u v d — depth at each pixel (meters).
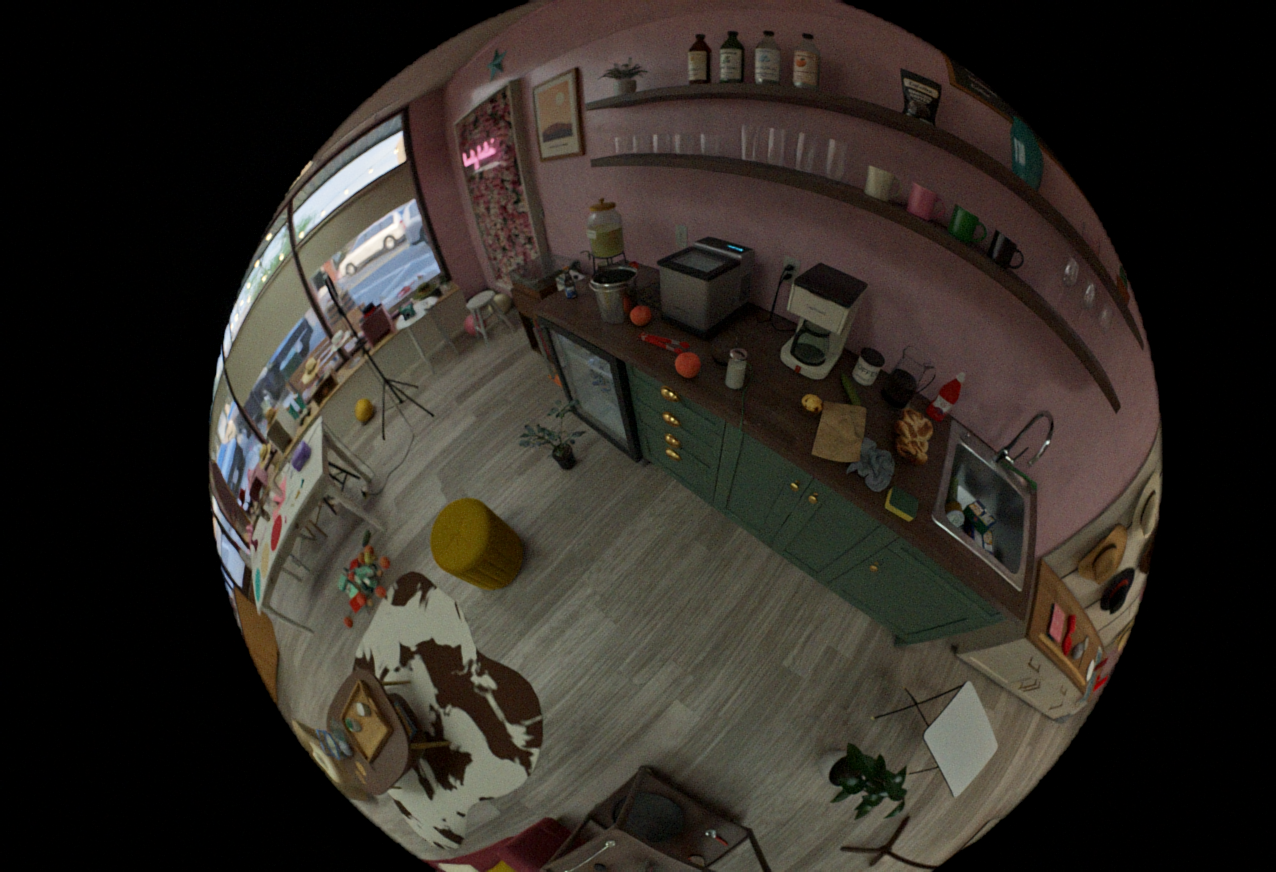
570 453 1.848
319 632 1.065
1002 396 0.781
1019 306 0.554
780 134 0.700
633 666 1.337
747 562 1.627
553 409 1.694
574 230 1.691
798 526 1.211
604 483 1.882
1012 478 0.835
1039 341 0.551
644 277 1.484
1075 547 0.658
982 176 0.367
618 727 1.162
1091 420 0.460
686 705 1.234
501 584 1.464
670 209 1.217
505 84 0.786
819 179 0.671
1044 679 0.627
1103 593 0.446
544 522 1.739
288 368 2.177
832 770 0.888
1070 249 0.244
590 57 0.619
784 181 0.701
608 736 1.132
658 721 1.187
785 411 0.985
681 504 1.811
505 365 2.507
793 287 0.862
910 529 0.760
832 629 1.411
